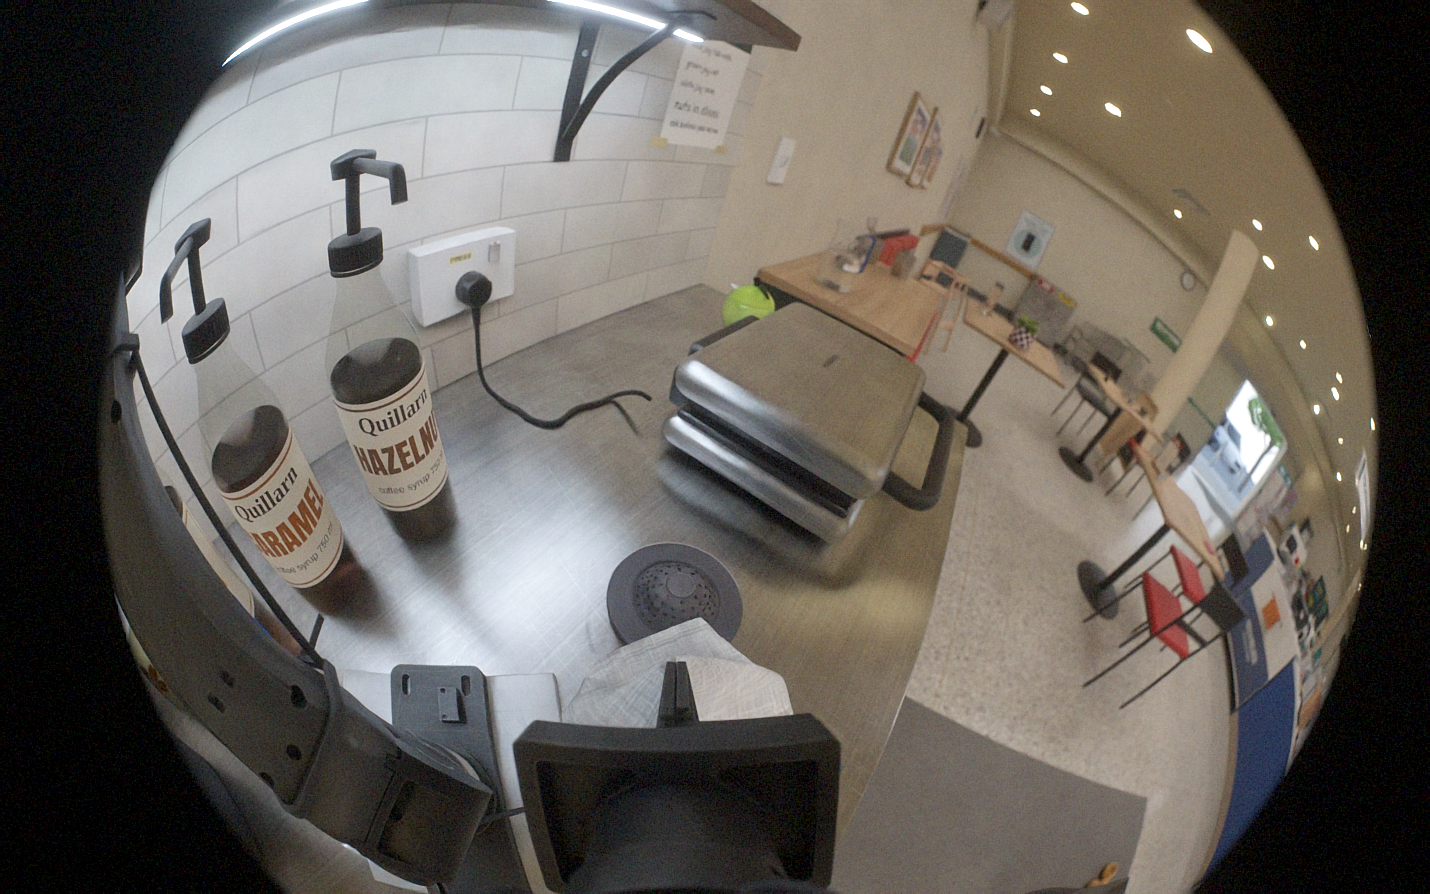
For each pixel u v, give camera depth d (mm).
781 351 466
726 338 460
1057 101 2892
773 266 1132
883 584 417
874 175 1468
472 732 202
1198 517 1393
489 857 140
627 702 206
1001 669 1355
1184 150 1581
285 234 176
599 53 331
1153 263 4279
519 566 327
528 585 318
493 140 316
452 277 350
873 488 364
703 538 405
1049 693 1288
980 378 3537
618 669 283
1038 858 703
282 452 154
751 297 673
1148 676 1399
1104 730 1143
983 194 5526
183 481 131
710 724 130
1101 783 926
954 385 3194
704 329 715
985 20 1262
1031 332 1925
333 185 196
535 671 268
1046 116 3614
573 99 353
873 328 1009
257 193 123
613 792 96
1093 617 1573
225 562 129
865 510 493
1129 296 4840
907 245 2422
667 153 545
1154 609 1140
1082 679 1358
